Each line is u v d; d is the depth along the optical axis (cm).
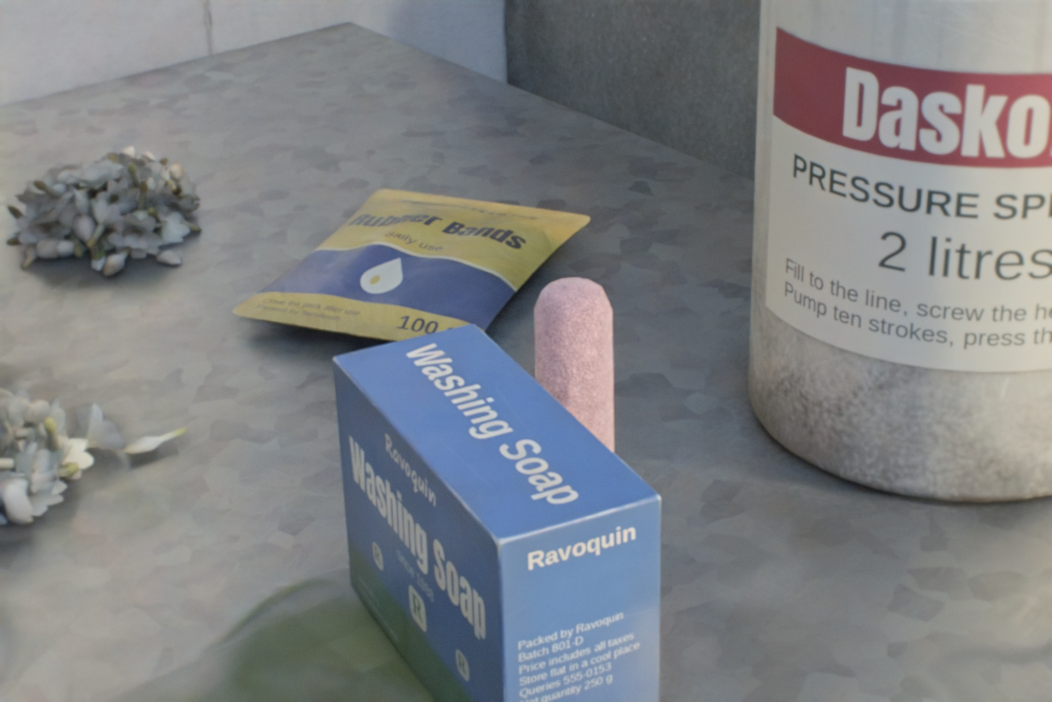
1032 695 45.7
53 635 48.9
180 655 48.0
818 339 53.2
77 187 72.7
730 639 48.0
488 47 103.6
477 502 40.8
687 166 77.4
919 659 47.1
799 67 50.6
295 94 86.6
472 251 66.2
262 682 46.8
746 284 67.1
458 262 65.4
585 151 79.2
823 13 49.2
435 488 42.3
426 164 78.3
